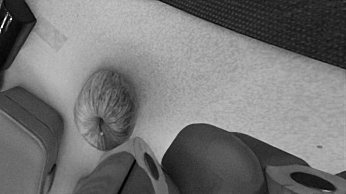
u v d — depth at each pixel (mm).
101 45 218
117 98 173
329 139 160
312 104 157
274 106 165
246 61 163
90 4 208
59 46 250
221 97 178
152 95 207
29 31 263
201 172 60
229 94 175
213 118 187
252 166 57
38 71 287
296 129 165
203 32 168
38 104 291
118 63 214
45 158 243
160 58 191
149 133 225
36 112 272
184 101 194
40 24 254
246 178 56
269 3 145
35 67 288
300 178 71
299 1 140
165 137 217
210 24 164
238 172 56
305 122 161
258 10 148
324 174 72
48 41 257
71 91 266
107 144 186
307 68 151
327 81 150
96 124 196
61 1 226
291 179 71
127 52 205
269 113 168
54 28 244
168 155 72
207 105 186
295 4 141
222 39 164
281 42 148
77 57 241
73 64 248
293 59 152
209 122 190
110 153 68
